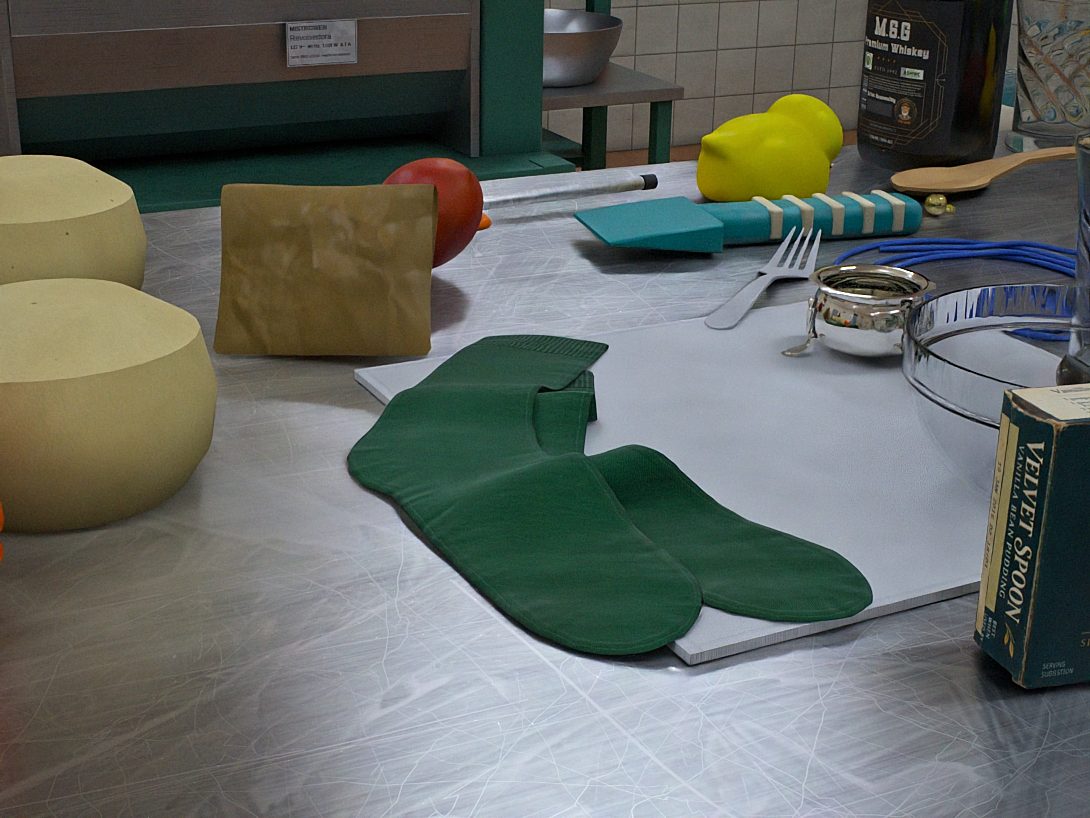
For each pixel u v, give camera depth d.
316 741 0.490
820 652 0.545
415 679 0.524
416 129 2.518
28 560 0.596
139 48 2.186
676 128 5.398
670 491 0.629
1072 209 1.095
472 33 2.384
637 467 0.621
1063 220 1.068
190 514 0.634
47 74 2.151
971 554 0.604
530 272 0.939
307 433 0.711
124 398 0.604
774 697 0.518
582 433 0.690
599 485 0.614
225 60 2.247
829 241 1.011
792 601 0.563
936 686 0.526
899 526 0.625
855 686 0.525
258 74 2.278
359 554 0.605
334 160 2.424
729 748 0.491
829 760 0.486
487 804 0.463
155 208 2.173
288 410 0.736
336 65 2.321
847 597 0.566
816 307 0.790
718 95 5.426
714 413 0.729
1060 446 0.494
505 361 0.775
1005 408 0.520
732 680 0.527
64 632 0.548
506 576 0.585
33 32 2.118
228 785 0.469
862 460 0.683
